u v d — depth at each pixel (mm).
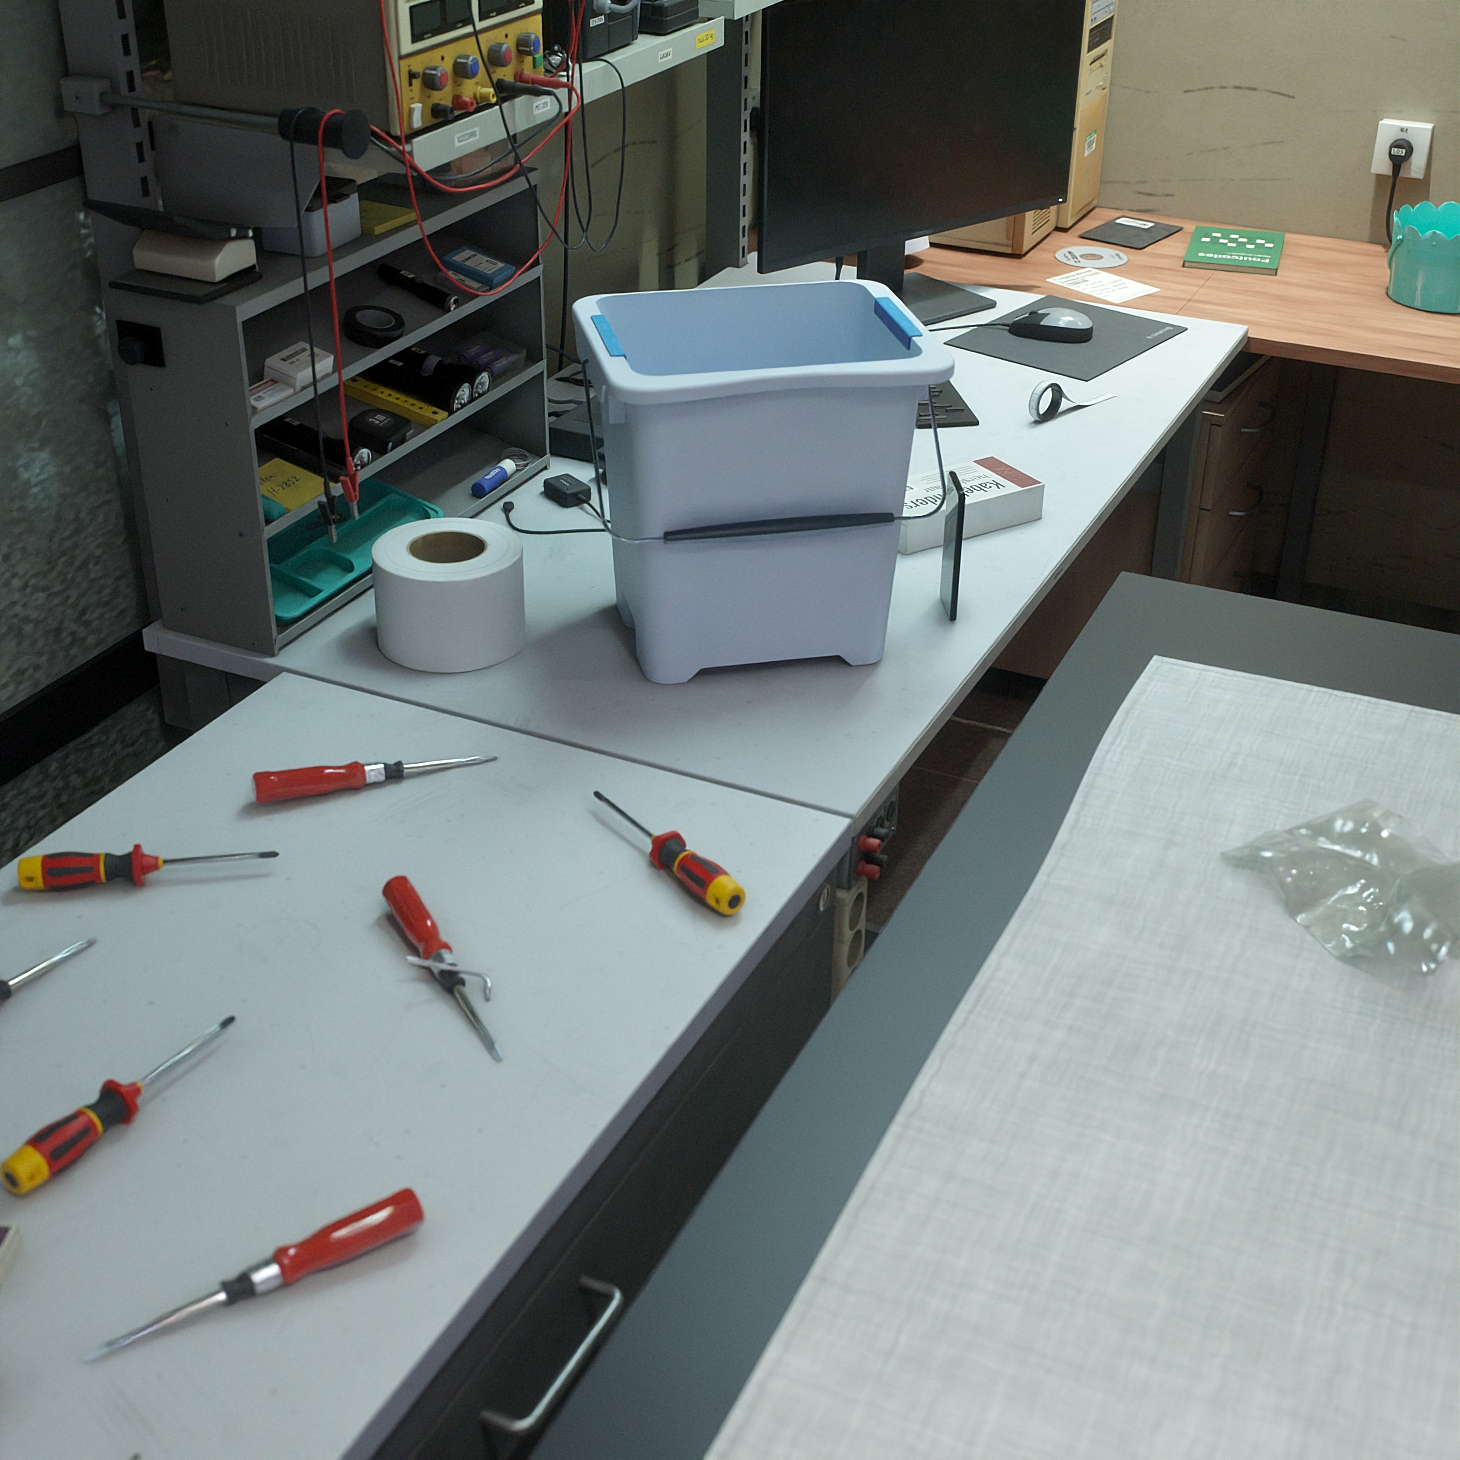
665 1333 1229
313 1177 1433
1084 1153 1370
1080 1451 1155
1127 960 1559
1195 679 1951
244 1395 1264
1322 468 3694
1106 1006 1509
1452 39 3288
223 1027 1549
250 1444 1232
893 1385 1195
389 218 2148
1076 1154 1369
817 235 2888
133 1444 1232
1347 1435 1168
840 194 2885
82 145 1976
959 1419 1174
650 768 1919
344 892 1737
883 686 2063
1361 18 3333
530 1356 1479
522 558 2096
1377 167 3389
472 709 2014
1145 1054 1461
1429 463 3606
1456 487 3605
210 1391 1267
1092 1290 1262
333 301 1886
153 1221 1394
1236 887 1646
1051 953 1565
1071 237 3494
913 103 2903
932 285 3164
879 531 2013
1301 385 3643
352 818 1838
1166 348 2955
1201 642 2020
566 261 2807
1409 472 3629
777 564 2008
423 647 2065
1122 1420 1175
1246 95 3464
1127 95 3550
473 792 1879
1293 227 3527
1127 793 1769
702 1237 1299
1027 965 1552
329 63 1872
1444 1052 1467
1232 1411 1181
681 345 2111
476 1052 1554
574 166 2963
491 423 2551
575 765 1923
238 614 2099
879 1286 1263
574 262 3026
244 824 1828
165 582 2124
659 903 1727
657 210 3230
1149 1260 1285
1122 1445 1159
